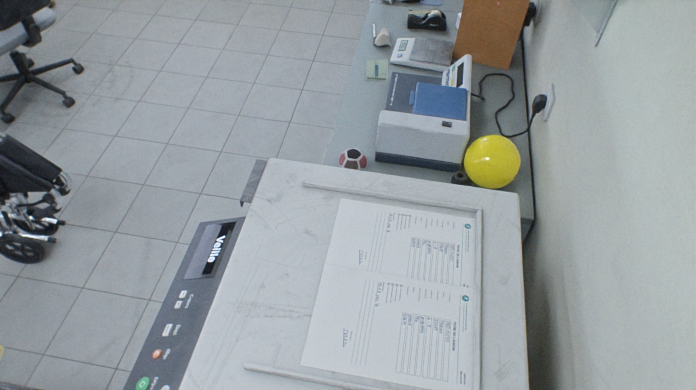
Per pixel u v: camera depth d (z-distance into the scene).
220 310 0.964
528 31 1.907
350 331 0.941
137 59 3.304
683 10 0.784
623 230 0.875
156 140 2.823
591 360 0.924
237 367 0.894
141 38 3.459
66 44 3.396
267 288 0.997
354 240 1.074
